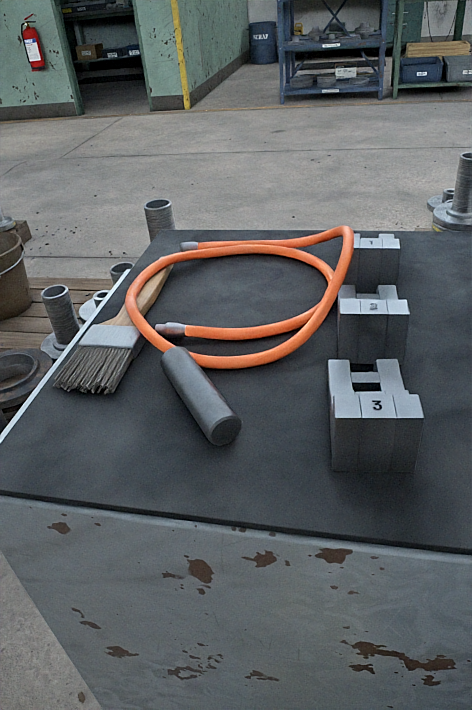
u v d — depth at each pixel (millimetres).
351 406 306
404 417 295
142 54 5203
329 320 463
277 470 332
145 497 324
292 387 395
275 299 500
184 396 372
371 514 299
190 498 320
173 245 619
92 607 409
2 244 2095
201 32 5678
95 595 394
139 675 480
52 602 420
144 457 351
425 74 4918
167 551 333
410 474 320
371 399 309
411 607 315
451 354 410
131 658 458
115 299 527
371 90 5007
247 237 619
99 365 420
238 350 439
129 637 430
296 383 398
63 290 1748
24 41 5206
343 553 295
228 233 633
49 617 440
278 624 362
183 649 422
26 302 2080
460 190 1772
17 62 5493
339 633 352
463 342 421
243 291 517
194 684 465
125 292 537
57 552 365
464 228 1776
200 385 367
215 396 358
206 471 336
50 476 344
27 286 2076
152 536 325
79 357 432
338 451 316
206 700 484
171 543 326
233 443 354
